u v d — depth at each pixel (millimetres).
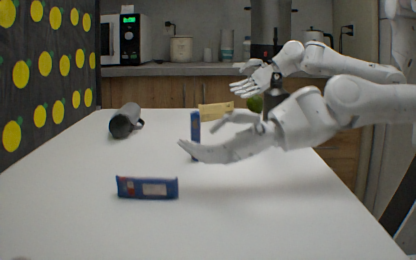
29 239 451
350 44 1904
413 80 1478
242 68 1234
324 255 434
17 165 761
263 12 1749
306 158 843
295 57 1147
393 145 1556
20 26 770
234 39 2237
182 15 2202
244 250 457
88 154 865
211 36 2234
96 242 465
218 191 656
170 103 1751
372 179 1727
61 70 1070
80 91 1261
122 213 559
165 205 595
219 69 1670
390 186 1608
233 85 1226
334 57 1117
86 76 1323
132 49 1816
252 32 1835
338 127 619
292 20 2200
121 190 615
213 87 1731
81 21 1223
